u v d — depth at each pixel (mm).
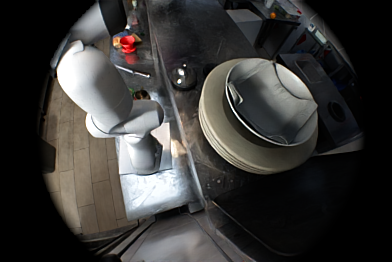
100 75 217
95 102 244
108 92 249
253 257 151
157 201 696
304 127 308
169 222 691
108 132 409
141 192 701
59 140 1518
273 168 279
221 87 350
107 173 1482
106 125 363
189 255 272
